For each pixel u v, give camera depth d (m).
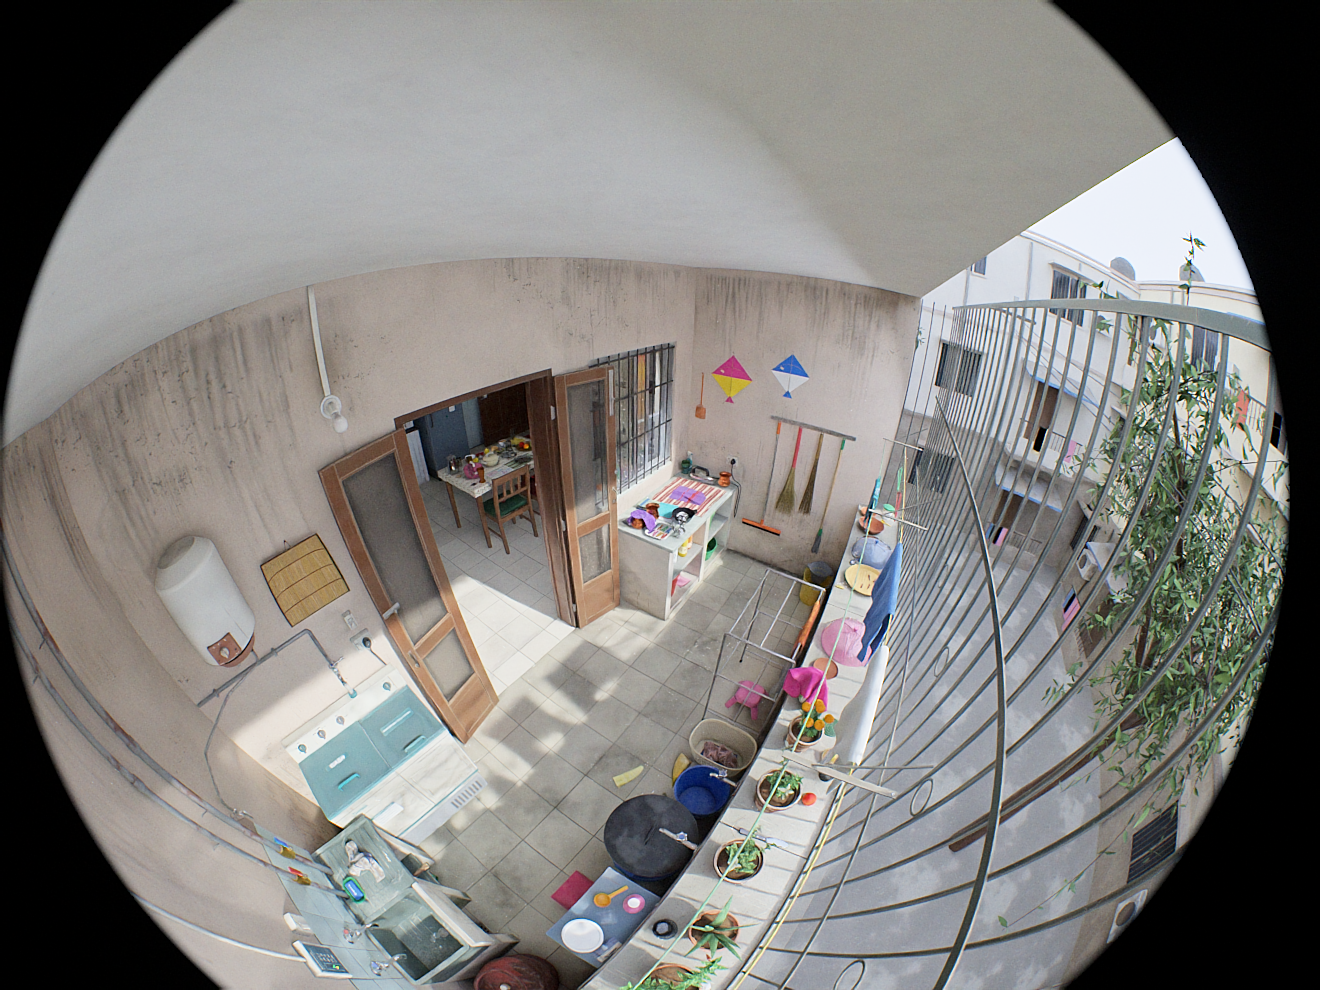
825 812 1.110
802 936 2.416
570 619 3.175
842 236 0.730
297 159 0.157
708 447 3.803
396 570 1.593
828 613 2.057
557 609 3.250
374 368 1.324
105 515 0.411
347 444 1.324
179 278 0.234
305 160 0.167
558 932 0.823
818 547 3.509
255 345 0.864
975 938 1.363
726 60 0.139
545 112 0.221
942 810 3.473
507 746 2.244
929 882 2.552
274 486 1.083
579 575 2.933
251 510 1.012
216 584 0.757
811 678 1.486
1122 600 1.220
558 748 2.270
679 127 0.265
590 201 0.604
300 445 1.144
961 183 0.225
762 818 1.128
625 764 2.193
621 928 0.859
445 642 1.972
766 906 0.813
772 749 1.390
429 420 4.922
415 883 0.896
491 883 1.405
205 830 0.295
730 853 0.895
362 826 1.050
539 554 4.060
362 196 0.324
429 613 1.832
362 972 0.336
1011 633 6.134
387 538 1.520
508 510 3.956
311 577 1.294
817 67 0.125
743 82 0.166
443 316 1.504
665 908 0.840
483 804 1.856
